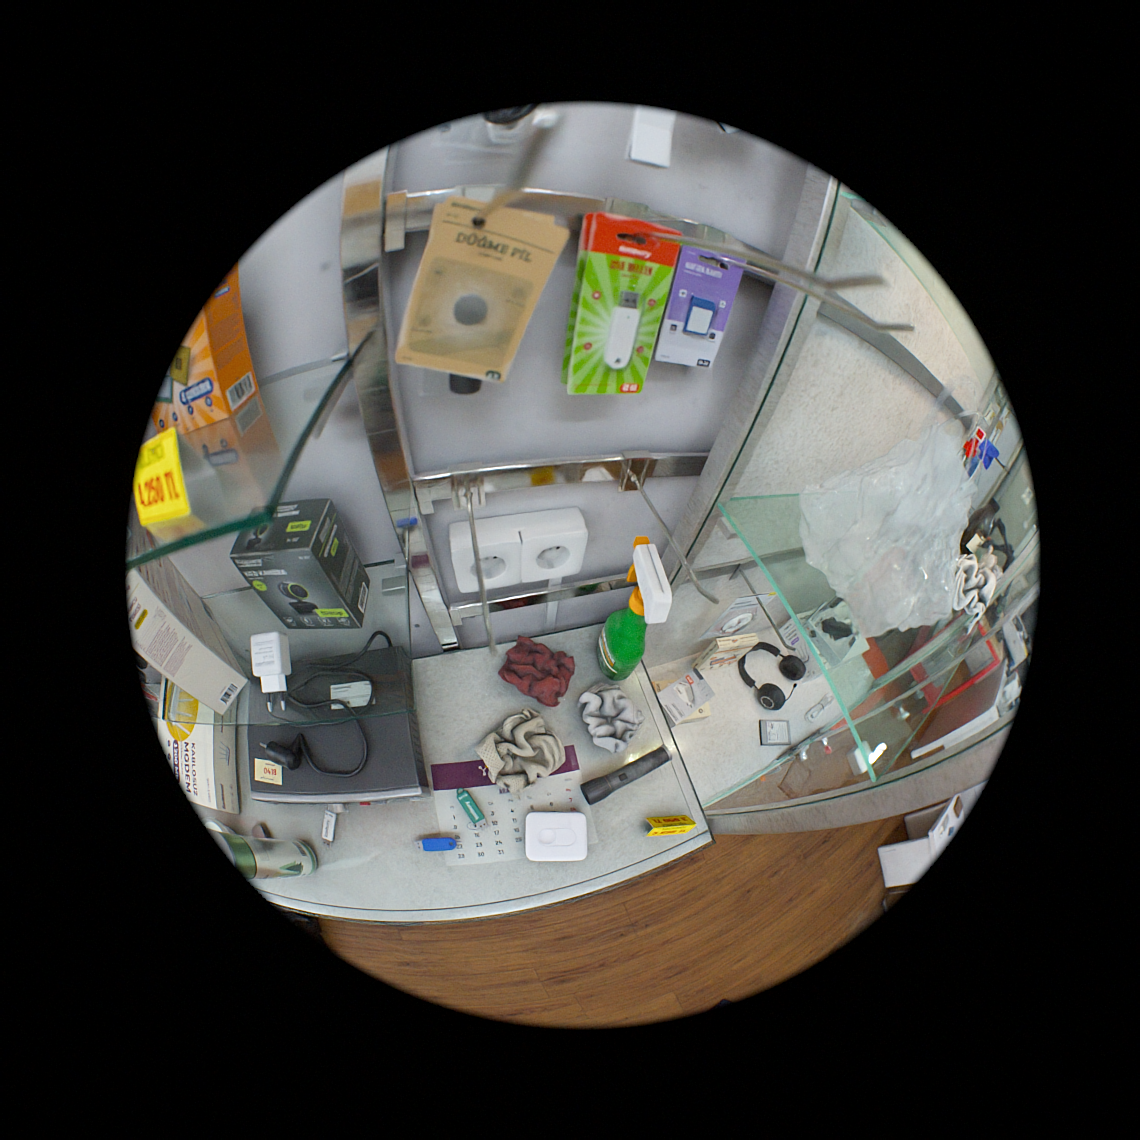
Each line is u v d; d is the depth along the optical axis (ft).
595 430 1.101
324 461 0.837
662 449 1.251
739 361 1.012
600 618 2.194
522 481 1.086
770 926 2.677
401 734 1.233
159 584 0.450
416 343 0.558
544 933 2.684
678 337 0.803
